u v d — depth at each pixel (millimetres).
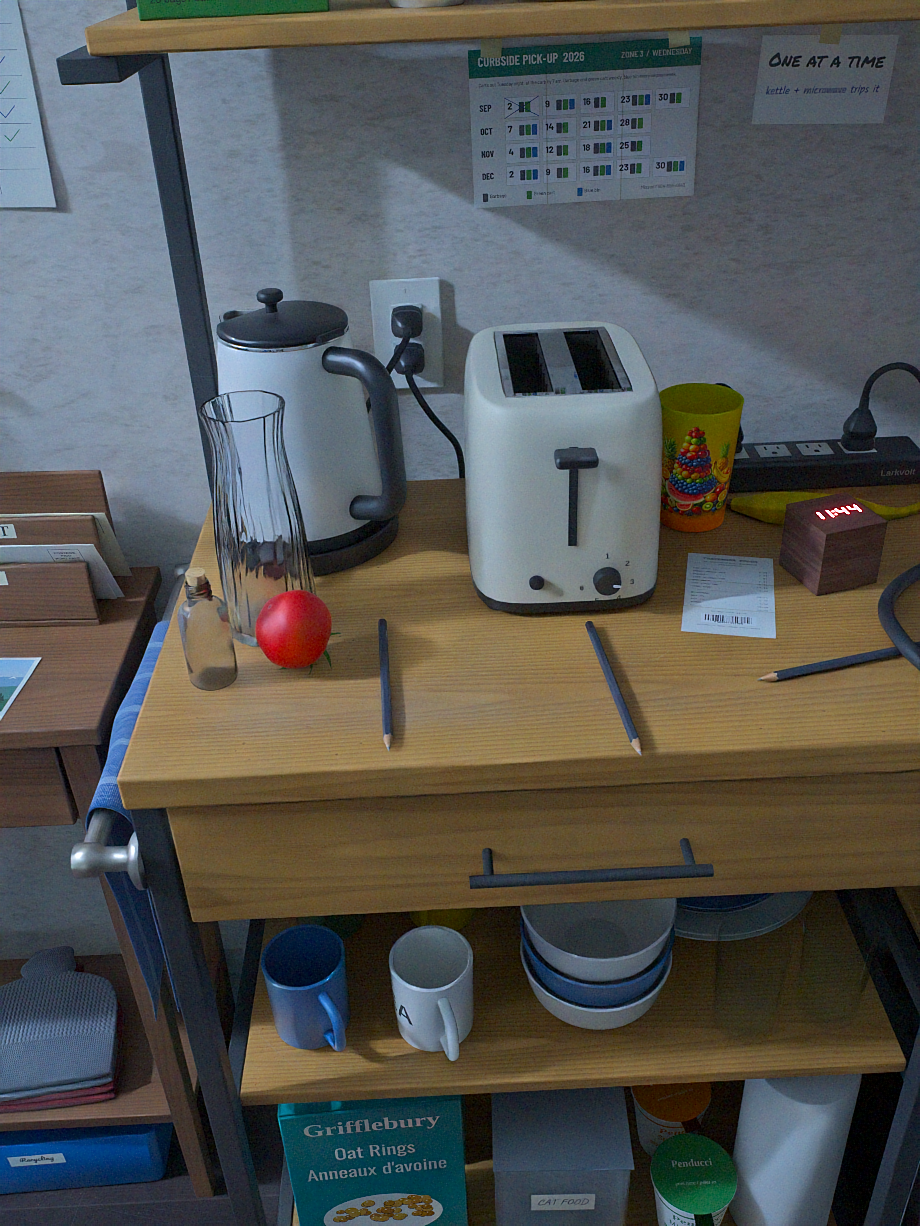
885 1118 1281
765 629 958
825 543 970
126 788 829
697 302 1172
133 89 1047
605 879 855
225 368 1003
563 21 757
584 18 757
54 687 1098
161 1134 1494
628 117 1073
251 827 864
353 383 1028
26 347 1174
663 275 1156
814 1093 1165
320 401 1001
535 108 1066
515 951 1221
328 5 780
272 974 1131
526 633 967
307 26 754
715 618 976
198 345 1118
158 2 767
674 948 1217
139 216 1108
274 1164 1524
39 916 1618
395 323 1134
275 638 891
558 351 1000
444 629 977
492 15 754
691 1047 1112
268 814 858
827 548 974
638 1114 1379
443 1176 1246
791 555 1024
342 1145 1199
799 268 1157
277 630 889
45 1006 1484
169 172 1031
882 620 935
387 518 1036
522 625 978
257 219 1113
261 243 1126
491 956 1217
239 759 838
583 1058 1106
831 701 872
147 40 755
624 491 925
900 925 1131
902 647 901
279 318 1003
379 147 1082
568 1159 1228
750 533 1101
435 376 1200
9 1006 1486
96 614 1181
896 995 1230
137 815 856
